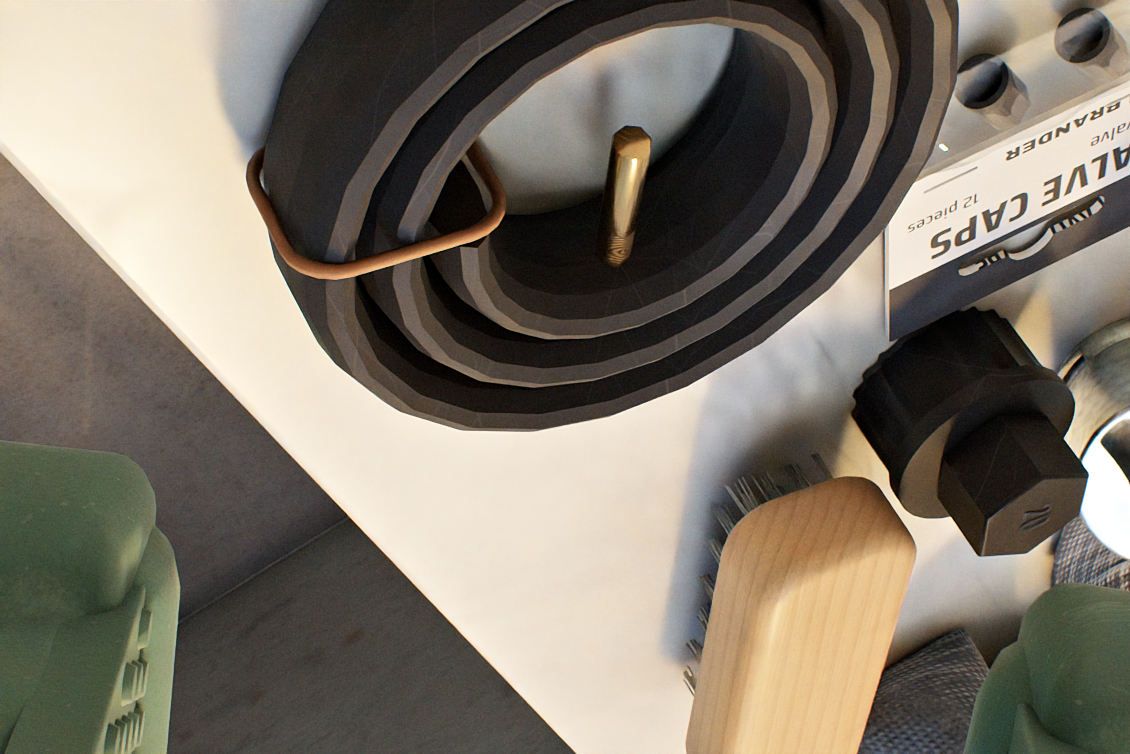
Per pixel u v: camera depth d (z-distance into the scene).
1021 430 0.428
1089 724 0.160
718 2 0.305
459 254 0.322
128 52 0.302
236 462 1.993
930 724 0.520
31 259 1.704
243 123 0.321
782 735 0.466
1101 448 0.443
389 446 0.393
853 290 0.419
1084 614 0.165
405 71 0.294
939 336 0.434
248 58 0.313
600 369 0.356
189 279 0.340
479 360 0.341
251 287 0.347
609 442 0.422
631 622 0.475
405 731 1.994
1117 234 0.445
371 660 2.040
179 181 0.324
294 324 0.358
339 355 0.328
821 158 0.339
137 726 0.162
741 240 0.349
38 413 1.835
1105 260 0.450
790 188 0.343
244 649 2.091
